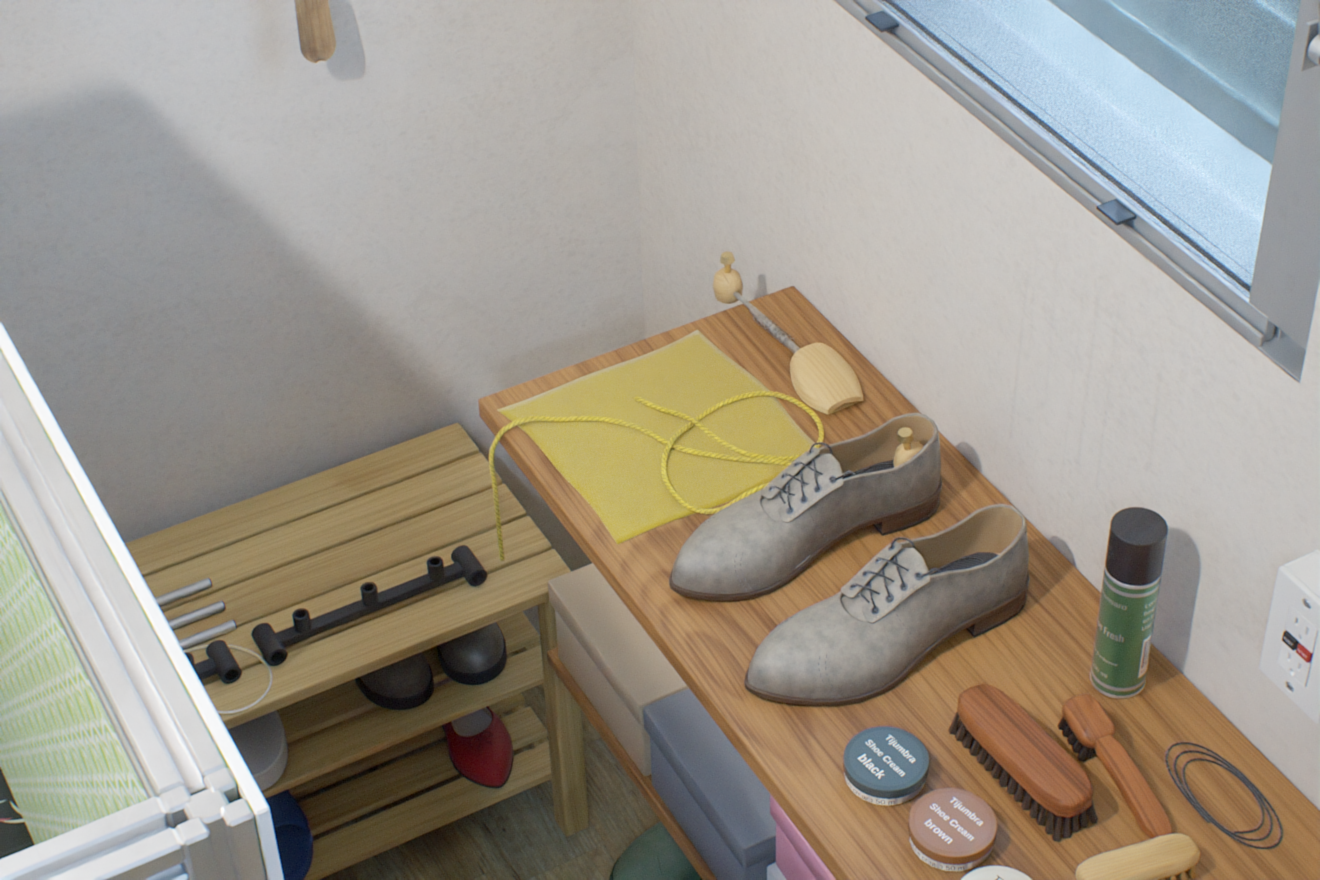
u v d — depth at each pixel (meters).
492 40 2.751
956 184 2.277
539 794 3.150
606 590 2.696
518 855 3.072
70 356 2.710
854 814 2.081
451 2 2.692
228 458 2.912
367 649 2.729
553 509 2.423
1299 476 1.940
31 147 2.533
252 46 2.596
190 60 2.568
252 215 2.724
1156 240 2.021
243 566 2.841
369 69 2.689
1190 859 2.000
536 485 2.447
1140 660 2.150
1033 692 2.187
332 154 2.730
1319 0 1.680
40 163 2.549
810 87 2.481
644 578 2.314
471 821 3.117
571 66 2.830
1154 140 1.981
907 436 2.326
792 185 2.597
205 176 2.662
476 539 2.867
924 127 2.295
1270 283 1.899
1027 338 2.255
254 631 2.727
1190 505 2.099
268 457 2.943
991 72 2.205
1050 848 2.048
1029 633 2.245
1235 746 2.132
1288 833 2.055
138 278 2.695
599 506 2.394
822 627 2.179
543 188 2.916
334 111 2.698
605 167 2.946
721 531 2.284
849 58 2.384
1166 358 2.055
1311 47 1.712
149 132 2.594
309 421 2.943
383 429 3.012
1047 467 2.303
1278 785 2.096
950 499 2.392
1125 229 2.045
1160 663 2.212
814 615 2.192
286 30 2.606
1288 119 1.810
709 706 2.199
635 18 2.825
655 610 2.280
